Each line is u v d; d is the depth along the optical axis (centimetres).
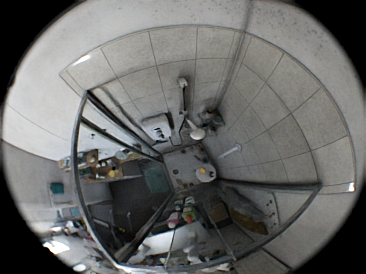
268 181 55.8
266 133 51.1
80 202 17.0
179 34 28.3
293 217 13.8
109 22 12.2
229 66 53.2
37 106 18.1
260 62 33.4
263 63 32.2
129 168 160.8
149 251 79.9
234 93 66.7
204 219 157.6
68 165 80.0
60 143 58.3
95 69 29.3
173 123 106.3
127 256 13.9
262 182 62.8
